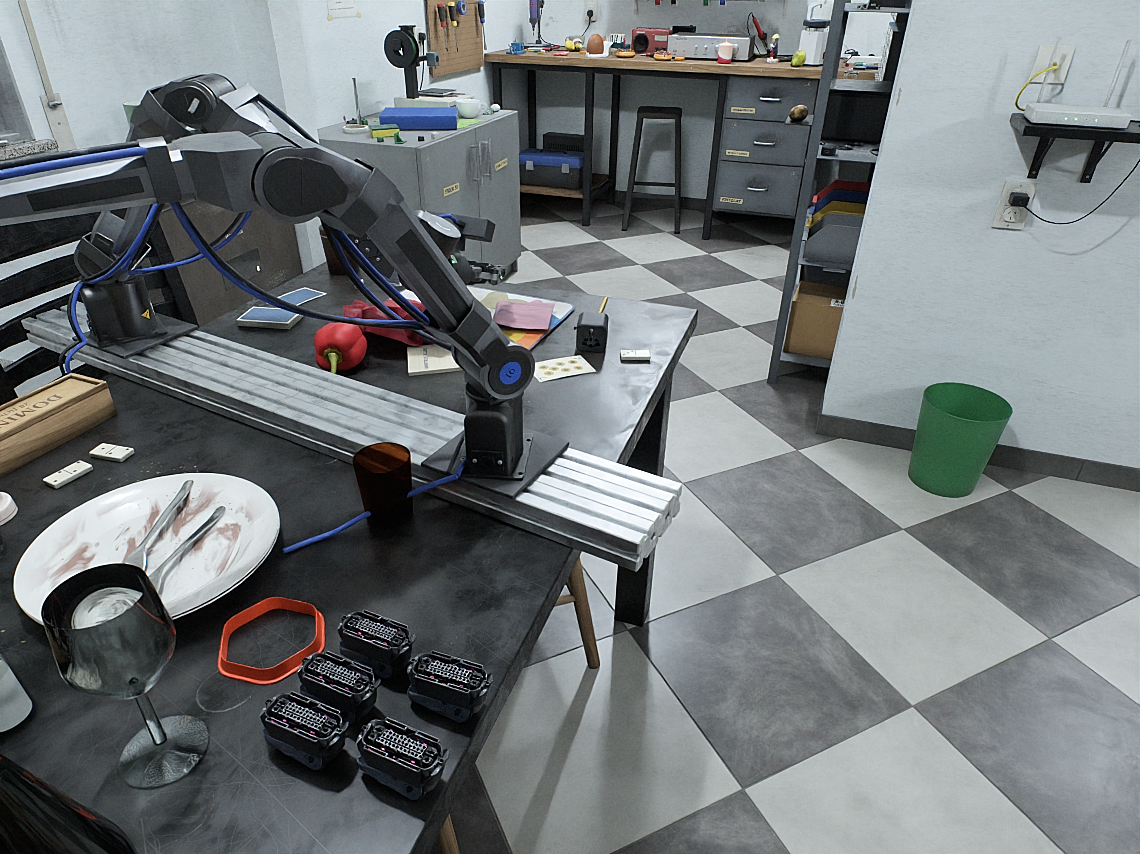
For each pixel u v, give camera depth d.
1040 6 1.714
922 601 1.788
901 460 2.309
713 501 2.117
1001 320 2.079
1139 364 2.018
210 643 0.683
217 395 1.010
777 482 2.200
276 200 0.579
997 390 2.179
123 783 0.564
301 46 2.514
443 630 0.700
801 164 3.824
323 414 0.957
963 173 1.933
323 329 1.122
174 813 0.545
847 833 1.301
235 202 0.566
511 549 0.799
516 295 1.412
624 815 1.324
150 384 1.087
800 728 1.481
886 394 2.297
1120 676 1.602
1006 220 1.942
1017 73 1.790
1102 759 1.430
